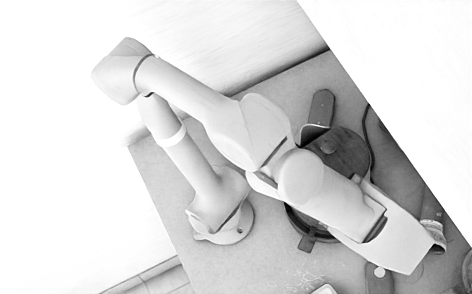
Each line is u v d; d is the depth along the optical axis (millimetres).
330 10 617
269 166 707
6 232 1410
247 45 1223
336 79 1301
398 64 526
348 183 778
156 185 1242
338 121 1258
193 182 1020
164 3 1016
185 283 2073
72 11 940
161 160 1265
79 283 1865
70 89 1091
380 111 618
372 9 523
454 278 990
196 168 991
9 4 875
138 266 1969
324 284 1086
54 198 1380
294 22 1230
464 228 558
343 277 1122
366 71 603
